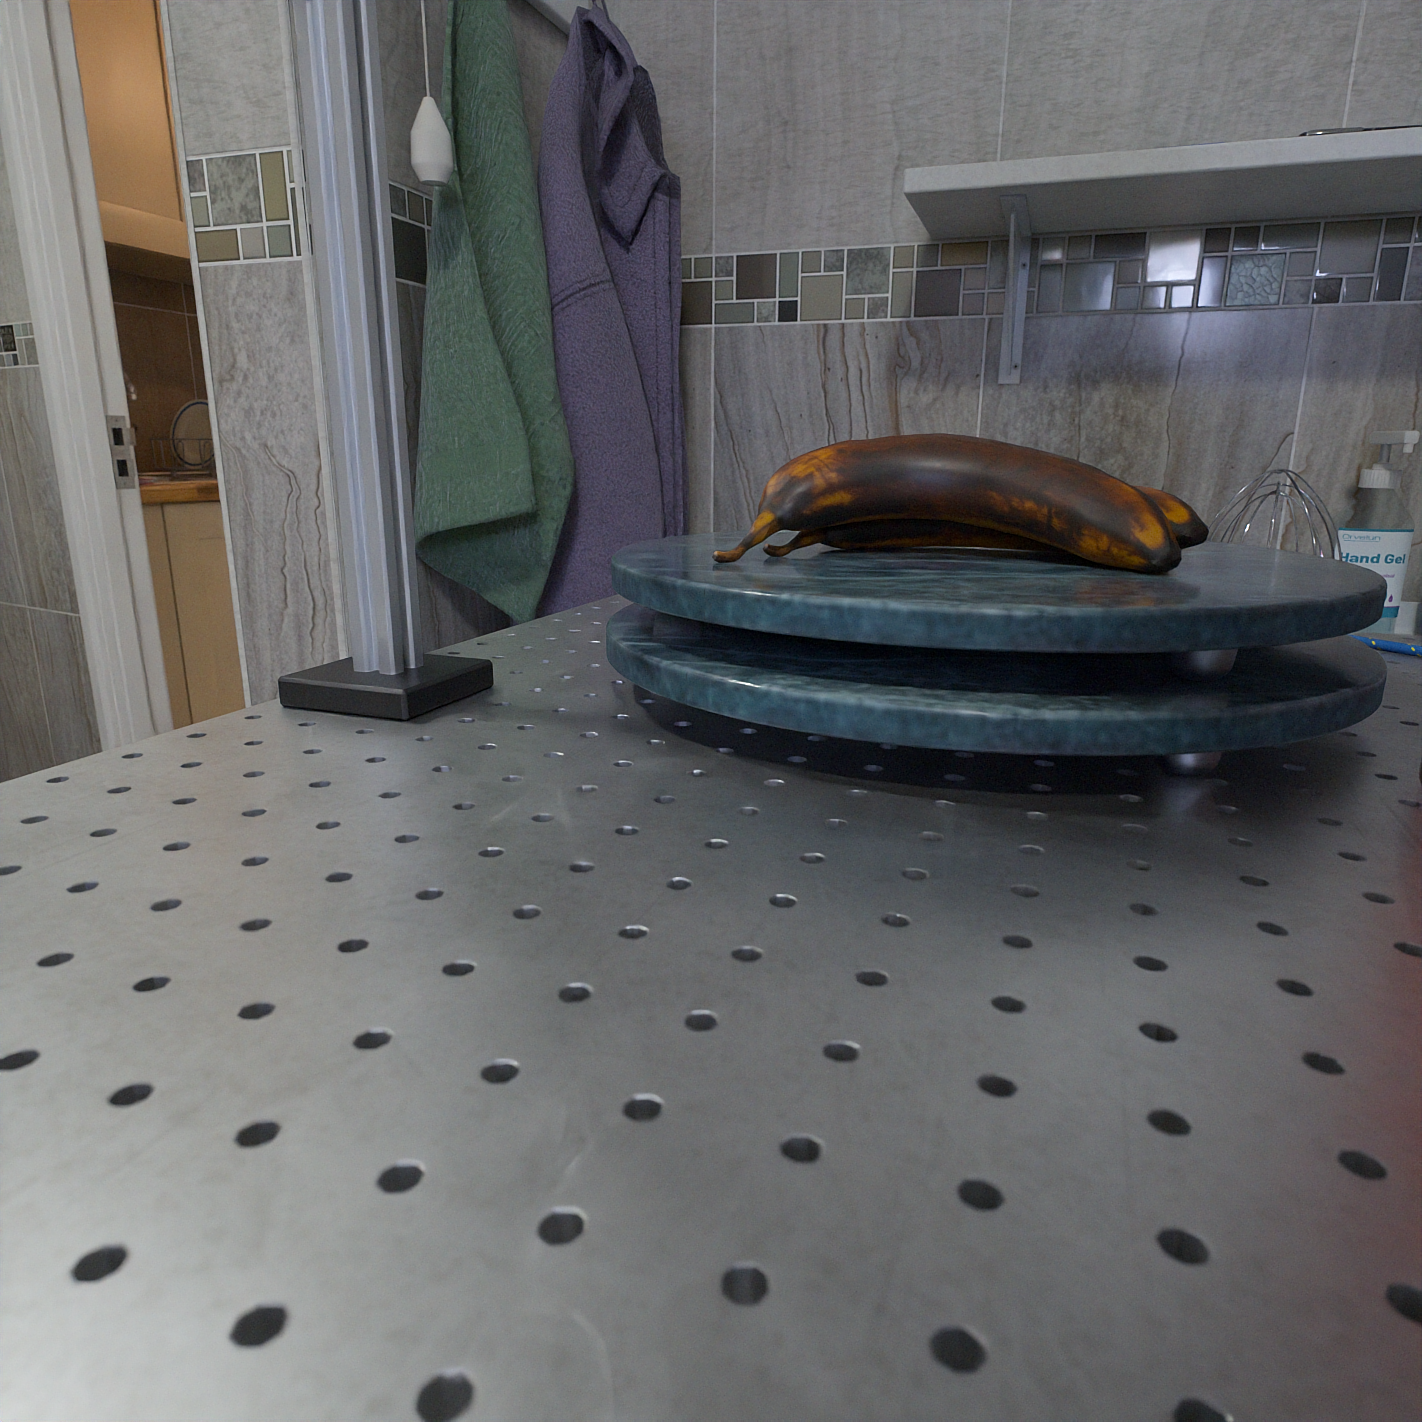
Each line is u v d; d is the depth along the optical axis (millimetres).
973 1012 178
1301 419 956
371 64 339
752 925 210
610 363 927
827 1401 105
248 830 259
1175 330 972
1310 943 204
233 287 756
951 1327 114
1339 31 875
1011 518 389
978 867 239
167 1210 131
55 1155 140
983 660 341
